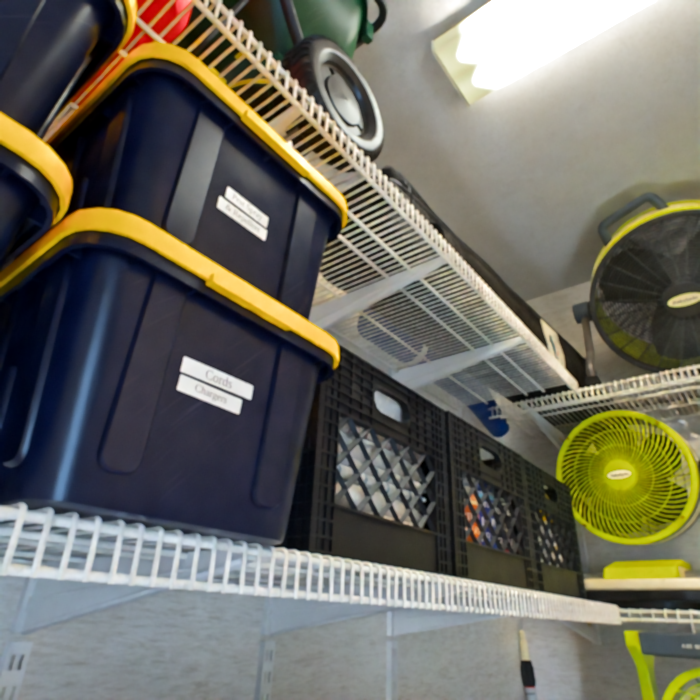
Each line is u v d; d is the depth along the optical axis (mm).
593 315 1608
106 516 349
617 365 1870
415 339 1384
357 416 713
